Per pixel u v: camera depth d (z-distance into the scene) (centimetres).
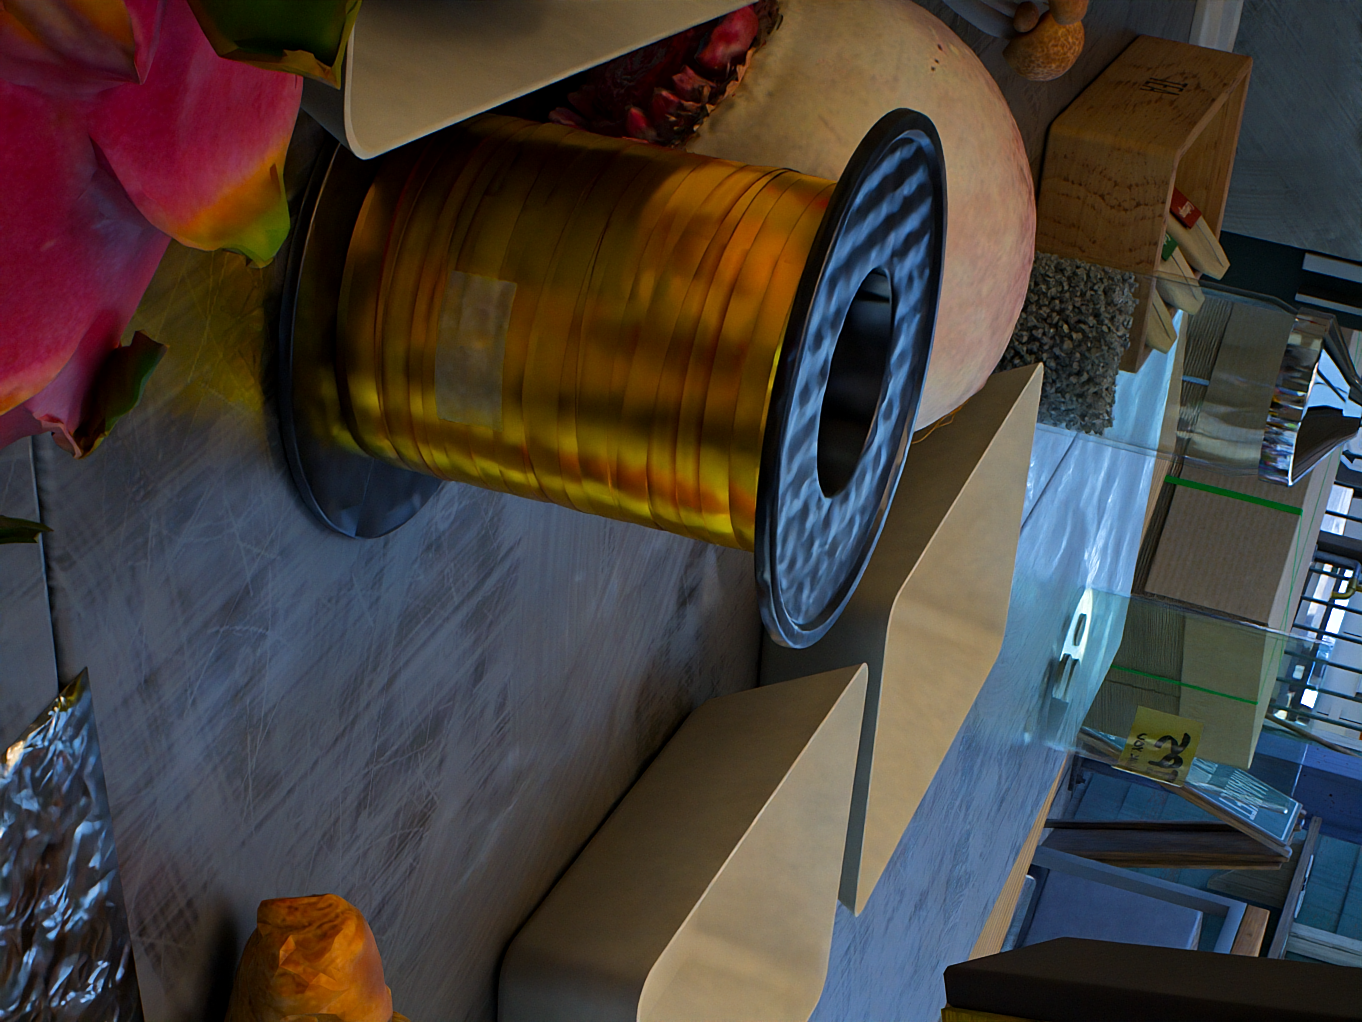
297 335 38.2
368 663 45.4
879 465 42.9
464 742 51.2
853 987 100.4
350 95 29.2
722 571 65.5
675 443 38.3
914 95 42.8
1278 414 83.6
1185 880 883.2
